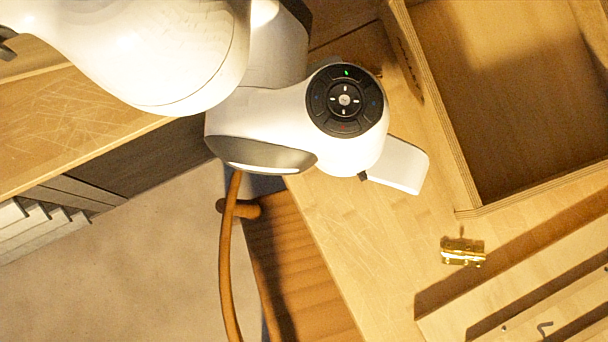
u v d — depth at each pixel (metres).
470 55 1.086
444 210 1.083
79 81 1.064
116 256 1.978
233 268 1.995
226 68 0.580
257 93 0.785
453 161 1.000
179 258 1.988
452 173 1.023
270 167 0.801
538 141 1.082
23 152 1.050
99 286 1.969
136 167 1.464
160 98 0.559
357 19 1.098
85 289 1.966
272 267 1.551
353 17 1.098
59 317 1.955
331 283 1.556
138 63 0.508
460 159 0.994
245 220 1.555
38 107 1.057
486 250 1.082
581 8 1.074
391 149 0.948
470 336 1.052
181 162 1.706
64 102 1.060
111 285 1.971
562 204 1.095
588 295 1.068
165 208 1.997
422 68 1.001
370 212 1.075
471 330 1.052
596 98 1.093
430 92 0.999
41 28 0.495
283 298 1.547
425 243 1.077
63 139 1.055
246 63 0.628
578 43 1.098
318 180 1.074
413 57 1.008
